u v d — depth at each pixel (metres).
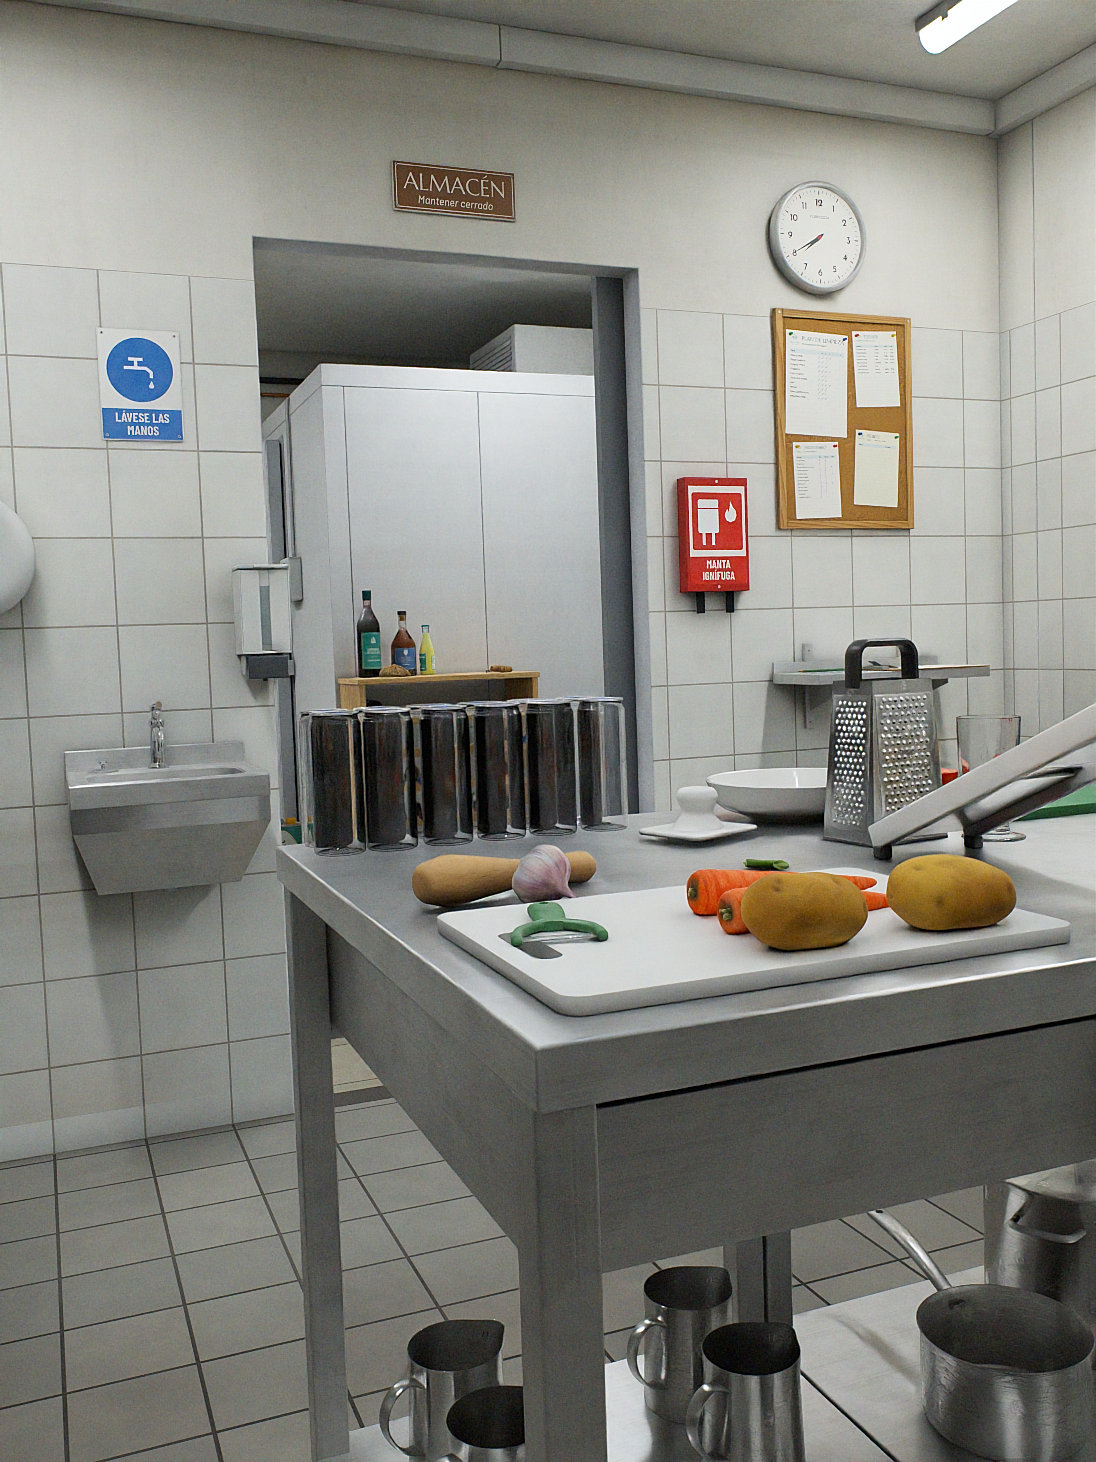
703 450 3.482
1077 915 1.008
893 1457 1.468
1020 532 3.800
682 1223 0.871
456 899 1.108
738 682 3.555
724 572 3.470
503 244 3.246
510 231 3.252
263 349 6.487
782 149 3.530
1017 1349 1.616
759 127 3.500
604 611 3.549
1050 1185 1.642
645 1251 0.861
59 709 2.907
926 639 3.783
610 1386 1.623
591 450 5.041
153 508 2.963
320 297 5.568
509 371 5.442
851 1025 0.806
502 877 1.139
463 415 4.841
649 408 3.417
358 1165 2.821
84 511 2.908
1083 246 3.517
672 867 1.282
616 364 3.511
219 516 3.019
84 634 2.920
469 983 0.868
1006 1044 0.968
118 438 2.924
